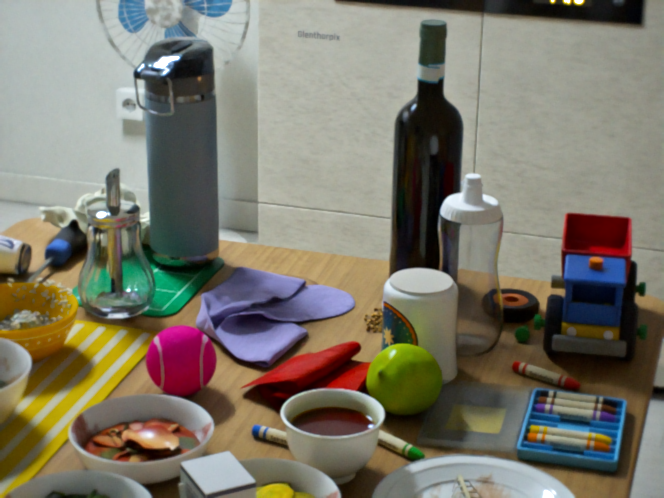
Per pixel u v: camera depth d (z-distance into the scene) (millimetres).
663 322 1574
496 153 2902
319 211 3060
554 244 2935
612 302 1496
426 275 1431
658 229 2862
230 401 1387
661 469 2741
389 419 1359
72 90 3866
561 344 1450
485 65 2845
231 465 1040
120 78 3813
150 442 1270
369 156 2983
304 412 1276
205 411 1293
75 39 3810
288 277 1644
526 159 2889
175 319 1558
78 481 1195
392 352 1340
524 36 2803
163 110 1600
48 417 1348
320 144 3005
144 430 1286
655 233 2866
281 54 2959
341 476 1237
